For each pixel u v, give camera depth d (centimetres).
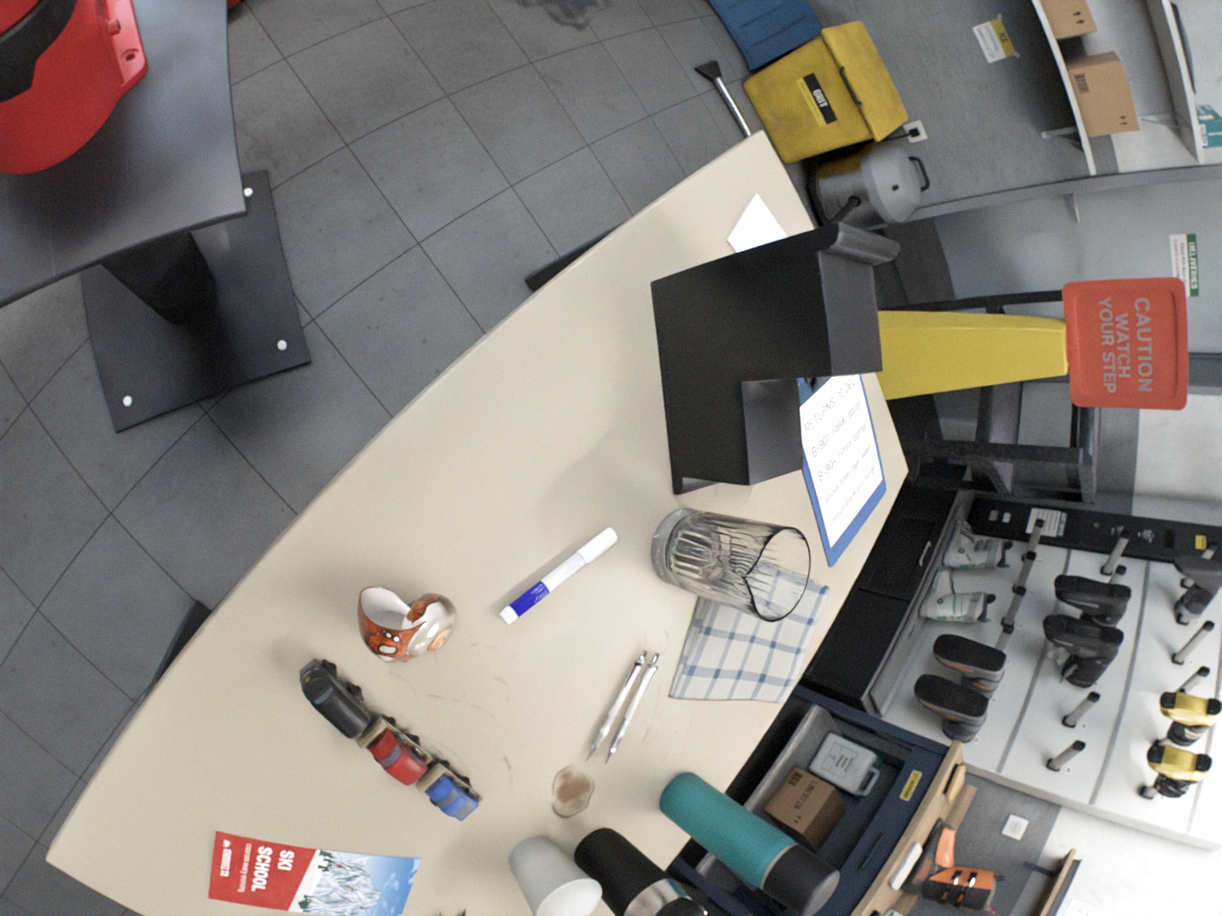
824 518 73.4
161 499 77.5
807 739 178.6
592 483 49.3
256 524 89.7
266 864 31.3
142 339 71.6
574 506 48.4
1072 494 158.4
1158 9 53.5
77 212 21.9
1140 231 128.4
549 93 118.2
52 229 20.8
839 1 136.9
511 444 44.1
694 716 61.0
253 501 89.1
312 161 87.7
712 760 64.4
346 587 36.6
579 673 50.2
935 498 227.0
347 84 88.4
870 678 180.5
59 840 19.6
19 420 56.7
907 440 175.3
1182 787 73.0
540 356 45.0
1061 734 132.0
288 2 74.6
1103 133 93.8
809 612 69.4
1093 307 66.0
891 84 145.3
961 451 156.3
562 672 48.9
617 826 55.3
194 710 29.1
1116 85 78.9
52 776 56.9
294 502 94.3
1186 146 77.6
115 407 69.6
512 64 110.8
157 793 26.4
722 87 151.7
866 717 161.1
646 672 54.6
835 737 183.9
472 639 43.2
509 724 45.8
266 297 86.0
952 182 165.3
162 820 26.2
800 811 158.3
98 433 68.4
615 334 49.5
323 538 35.4
